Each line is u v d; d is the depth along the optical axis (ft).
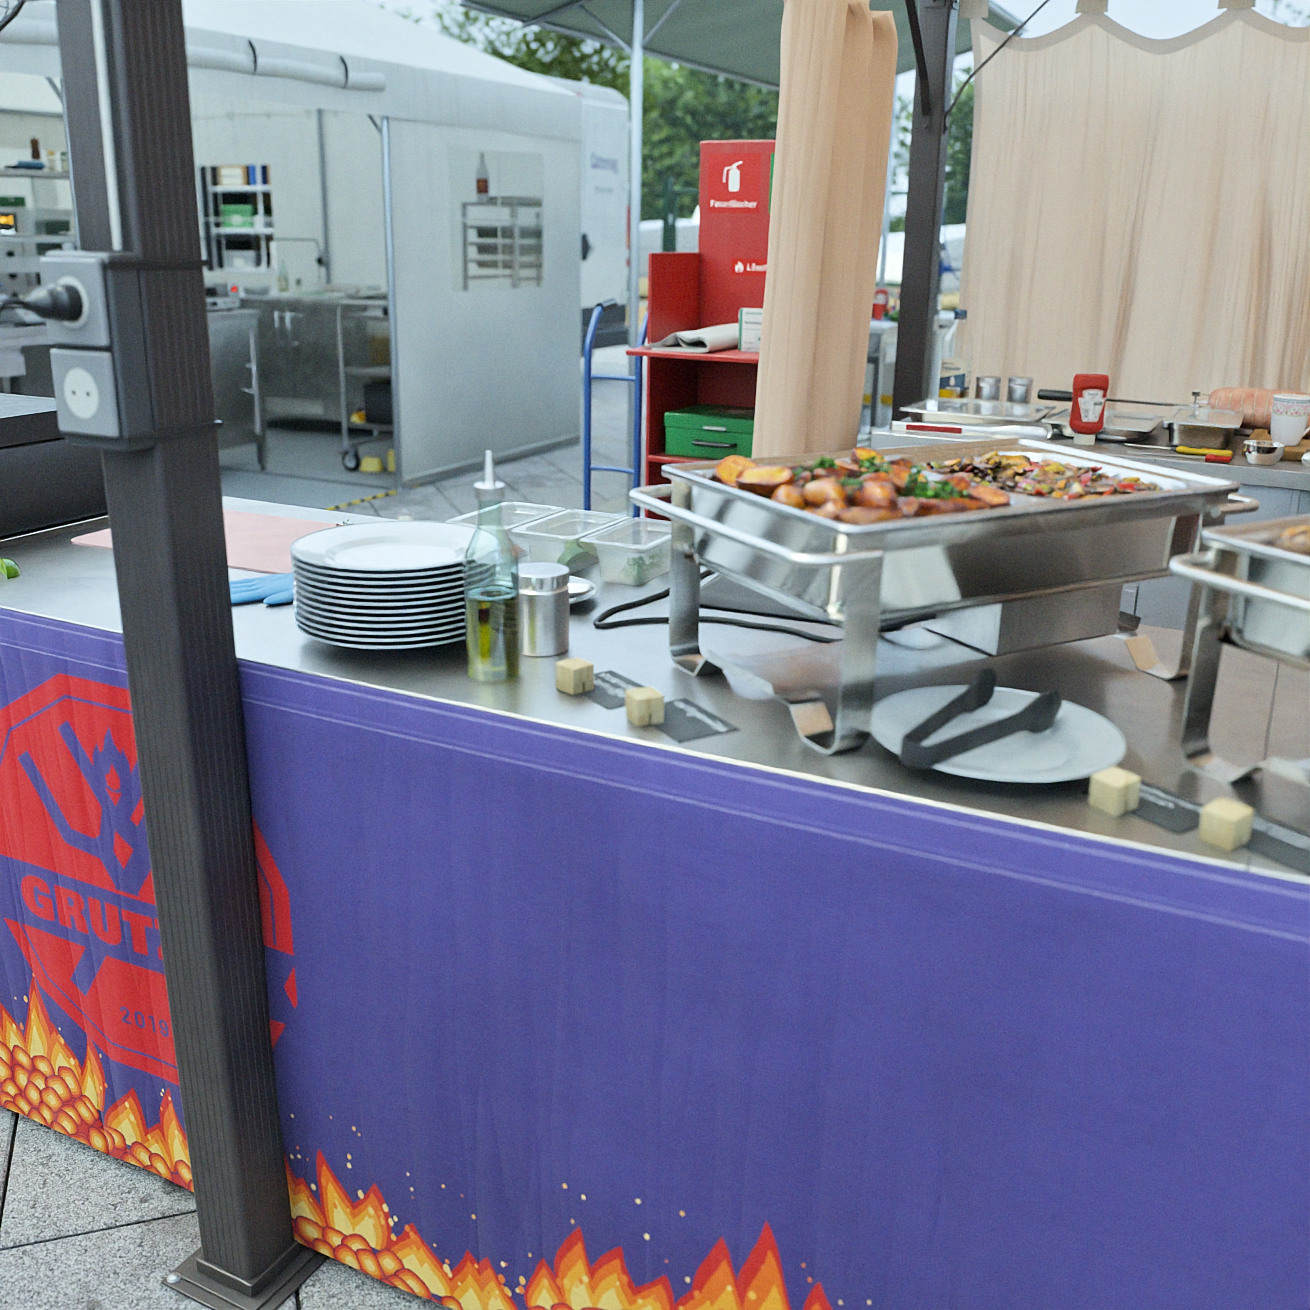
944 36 11.721
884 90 10.713
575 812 4.392
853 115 10.202
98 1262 5.773
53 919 5.964
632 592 5.931
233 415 23.575
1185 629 4.771
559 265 26.056
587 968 4.557
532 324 25.485
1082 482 4.826
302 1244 5.878
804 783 3.957
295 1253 5.790
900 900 3.911
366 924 4.998
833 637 5.330
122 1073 6.050
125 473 4.501
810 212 9.790
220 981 5.104
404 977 4.981
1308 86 10.749
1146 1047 3.680
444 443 23.584
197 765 4.808
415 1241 5.412
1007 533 4.193
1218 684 4.853
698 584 4.953
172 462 4.468
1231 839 3.509
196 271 4.422
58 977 6.072
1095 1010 3.721
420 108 21.376
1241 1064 3.559
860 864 3.940
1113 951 3.648
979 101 12.101
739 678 4.825
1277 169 11.056
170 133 4.223
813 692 4.693
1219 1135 3.641
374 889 4.927
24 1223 5.987
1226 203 11.352
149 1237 5.930
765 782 4.018
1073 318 12.265
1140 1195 3.812
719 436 12.335
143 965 5.749
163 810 4.918
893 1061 4.069
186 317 4.416
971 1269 4.171
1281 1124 3.546
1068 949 3.707
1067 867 3.642
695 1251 4.684
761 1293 4.600
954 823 3.765
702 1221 4.624
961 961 3.868
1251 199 11.182
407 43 23.881
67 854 5.776
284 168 29.698
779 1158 4.382
